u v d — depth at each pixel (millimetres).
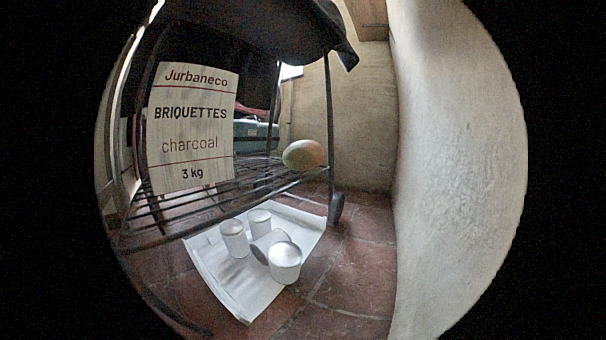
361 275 239
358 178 901
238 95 526
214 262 215
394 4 155
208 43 289
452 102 116
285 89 1128
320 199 752
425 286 72
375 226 469
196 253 206
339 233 448
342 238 417
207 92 184
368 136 829
